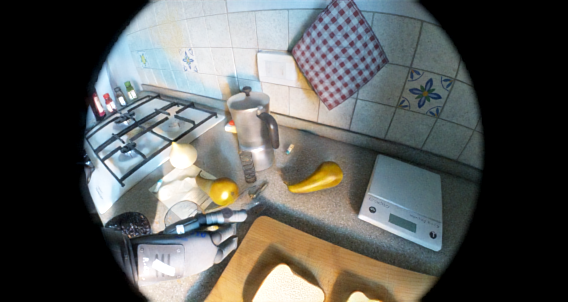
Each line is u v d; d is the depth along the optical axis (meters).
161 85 0.872
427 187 0.375
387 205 0.353
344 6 0.301
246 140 0.406
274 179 0.440
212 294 0.243
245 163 0.458
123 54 0.910
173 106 0.739
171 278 0.136
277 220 0.358
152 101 0.837
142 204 0.386
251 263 0.280
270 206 0.383
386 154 0.499
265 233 0.320
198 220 0.175
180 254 0.141
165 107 0.728
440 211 0.326
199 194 0.409
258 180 0.439
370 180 0.406
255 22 0.459
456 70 0.303
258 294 0.236
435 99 0.361
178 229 0.155
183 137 0.582
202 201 0.394
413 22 0.298
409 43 0.326
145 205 0.384
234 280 0.260
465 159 0.392
